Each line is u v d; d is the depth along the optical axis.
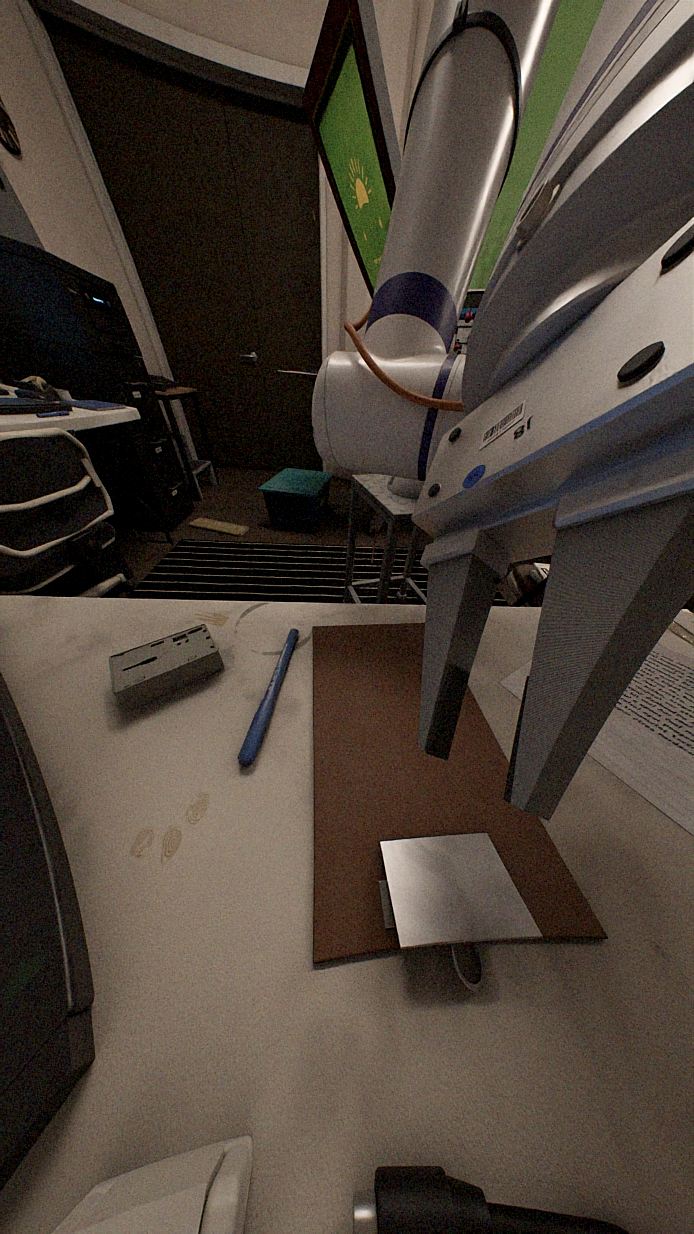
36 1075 0.130
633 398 0.069
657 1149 0.140
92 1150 0.132
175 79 2.181
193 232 2.448
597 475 0.085
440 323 0.257
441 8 0.245
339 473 3.349
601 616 0.068
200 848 0.182
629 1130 0.140
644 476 0.072
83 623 0.326
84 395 1.594
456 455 0.125
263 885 0.171
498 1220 0.124
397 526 0.777
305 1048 0.141
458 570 0.114
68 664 0.283
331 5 1.052
